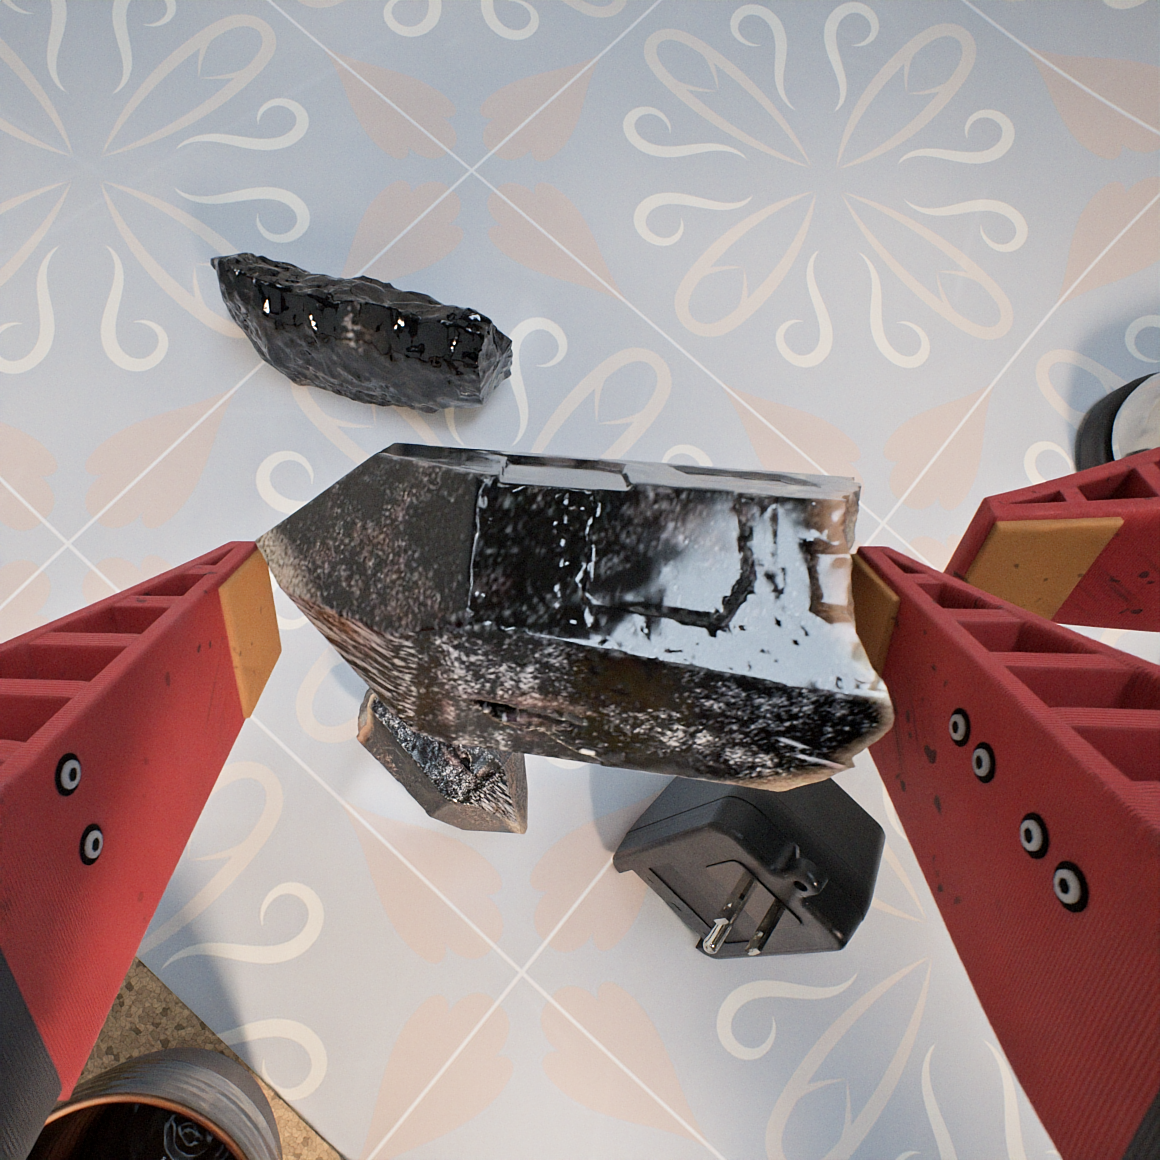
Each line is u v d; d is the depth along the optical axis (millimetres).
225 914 310
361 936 312
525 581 85
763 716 87
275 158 372
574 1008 314
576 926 320
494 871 321
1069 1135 63
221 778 319
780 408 370
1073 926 61
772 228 388
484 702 95
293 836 317
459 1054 307
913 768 88
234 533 338
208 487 340
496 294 369
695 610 85
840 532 86
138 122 370
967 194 401
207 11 384
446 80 388
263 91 379
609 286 374
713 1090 313
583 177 384
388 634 92
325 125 378
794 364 375
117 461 339
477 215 375
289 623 333
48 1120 208
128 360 348
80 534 332
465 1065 307
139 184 364
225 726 104
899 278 389
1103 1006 58
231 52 381
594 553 87
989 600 89
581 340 368
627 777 332
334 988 308
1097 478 109
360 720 308
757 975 322
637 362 368
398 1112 302
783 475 108
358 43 388
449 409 356
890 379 378
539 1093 307
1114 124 413
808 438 368
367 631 95
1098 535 106
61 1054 69
